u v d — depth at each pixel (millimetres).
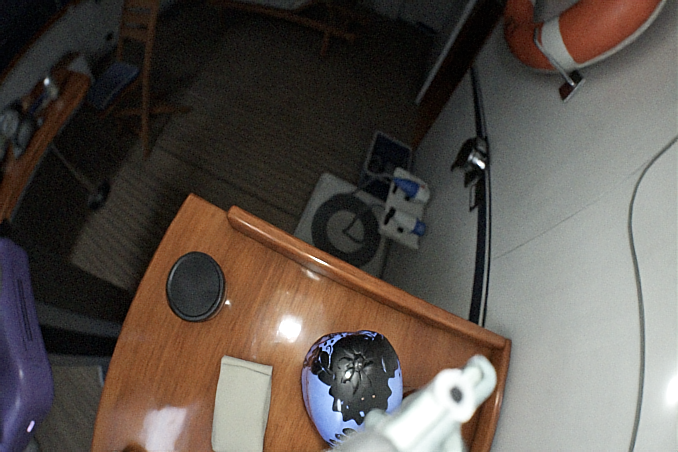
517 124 469
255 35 1895
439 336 315
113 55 1473
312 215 1298
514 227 401
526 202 383
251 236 291
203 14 1950
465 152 622
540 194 346
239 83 1595
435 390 63
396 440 50
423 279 740
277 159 1417
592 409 120
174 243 274
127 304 661
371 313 306
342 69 1919
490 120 619
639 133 123
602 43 143
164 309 243
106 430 154
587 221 223
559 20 206
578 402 144
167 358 224
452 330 298
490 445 232
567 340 202
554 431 155
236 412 213
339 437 158
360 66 2005
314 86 1744
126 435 165
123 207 1066
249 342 259
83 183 851
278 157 1424
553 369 206
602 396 114
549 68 306
